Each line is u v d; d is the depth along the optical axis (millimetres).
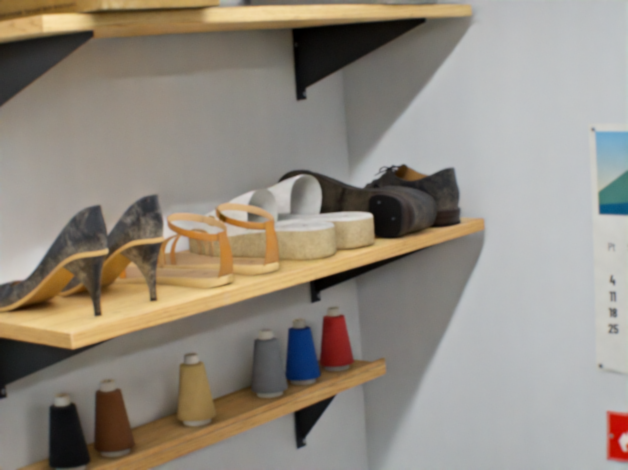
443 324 2238
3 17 1493
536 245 2086
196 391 1894
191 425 1906
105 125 1848
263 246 1841
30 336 1466
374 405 2373
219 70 2035
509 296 2138
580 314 2052
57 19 1374
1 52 1574
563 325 2076
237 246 1870
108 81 1848
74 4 1410
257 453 2151
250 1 2086
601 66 1950
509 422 2179
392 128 2240
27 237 1742
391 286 2300
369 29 2074
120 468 1722
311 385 2096
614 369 2021
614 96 1944
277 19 1670
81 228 1466
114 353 1882
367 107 2268
